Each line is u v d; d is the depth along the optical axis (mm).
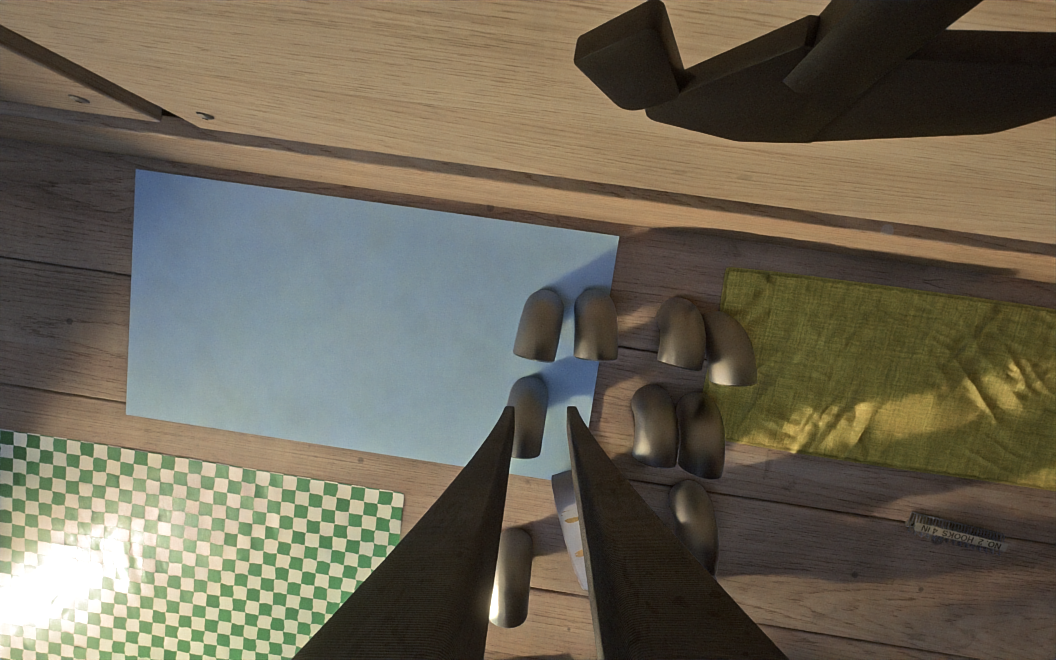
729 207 336
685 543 401
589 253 429
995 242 330
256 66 198
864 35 54
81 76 253
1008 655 458
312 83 207
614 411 447
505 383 446
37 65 234
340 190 435
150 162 440
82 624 498
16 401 473
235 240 442
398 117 234
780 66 65
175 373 459
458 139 254
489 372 445
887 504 446
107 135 371
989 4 108
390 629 50
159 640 496
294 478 469
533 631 477
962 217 263
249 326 451
